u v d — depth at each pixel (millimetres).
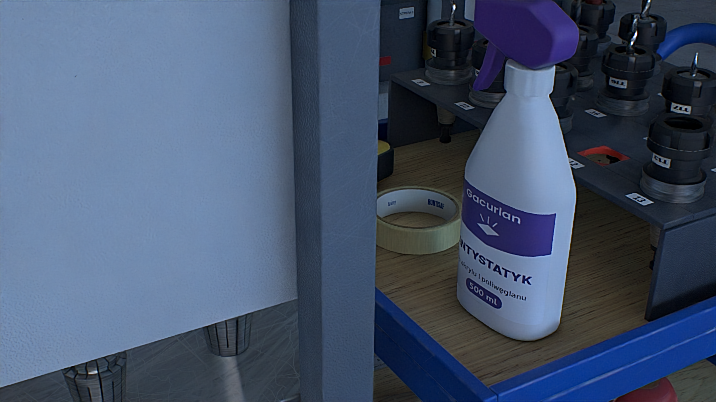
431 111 1024
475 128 1068
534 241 648
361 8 371
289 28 390
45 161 359
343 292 430
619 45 882
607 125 851
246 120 398
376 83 390
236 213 415
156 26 360
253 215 420
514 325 686
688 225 690
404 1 2507
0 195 355
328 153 392
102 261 390
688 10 4603
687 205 705
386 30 2635
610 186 735
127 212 386
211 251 416
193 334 529
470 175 679
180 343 521
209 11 368
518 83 625
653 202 709
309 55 378
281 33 389
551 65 626
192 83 377
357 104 390
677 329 682
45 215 368
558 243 655
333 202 405
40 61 342
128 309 406
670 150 692
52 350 395
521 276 664
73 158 364
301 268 438
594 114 875
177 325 423
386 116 2656
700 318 692
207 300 426
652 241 749
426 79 963
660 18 971
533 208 637
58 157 361
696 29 1154
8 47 334
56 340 394
